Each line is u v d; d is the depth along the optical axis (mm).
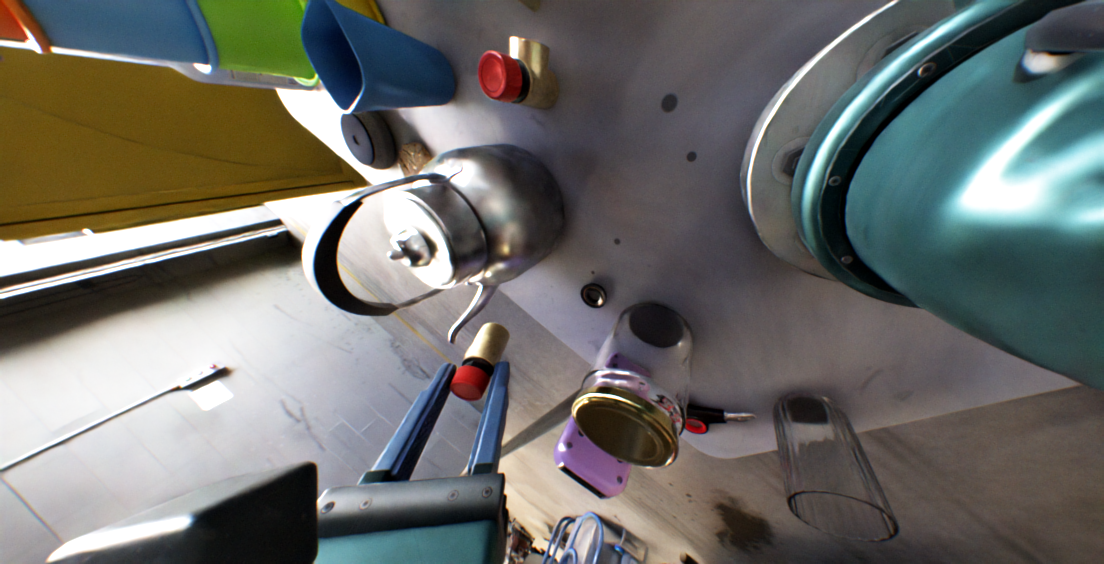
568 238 290
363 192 148
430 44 247
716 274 237
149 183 964
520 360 1890
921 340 190
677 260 247
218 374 2065
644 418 164
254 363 2216
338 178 1504
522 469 3236
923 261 63
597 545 2671
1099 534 801
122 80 873
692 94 181
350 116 306
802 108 129
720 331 263
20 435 1483
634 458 194
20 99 740
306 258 137
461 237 186
